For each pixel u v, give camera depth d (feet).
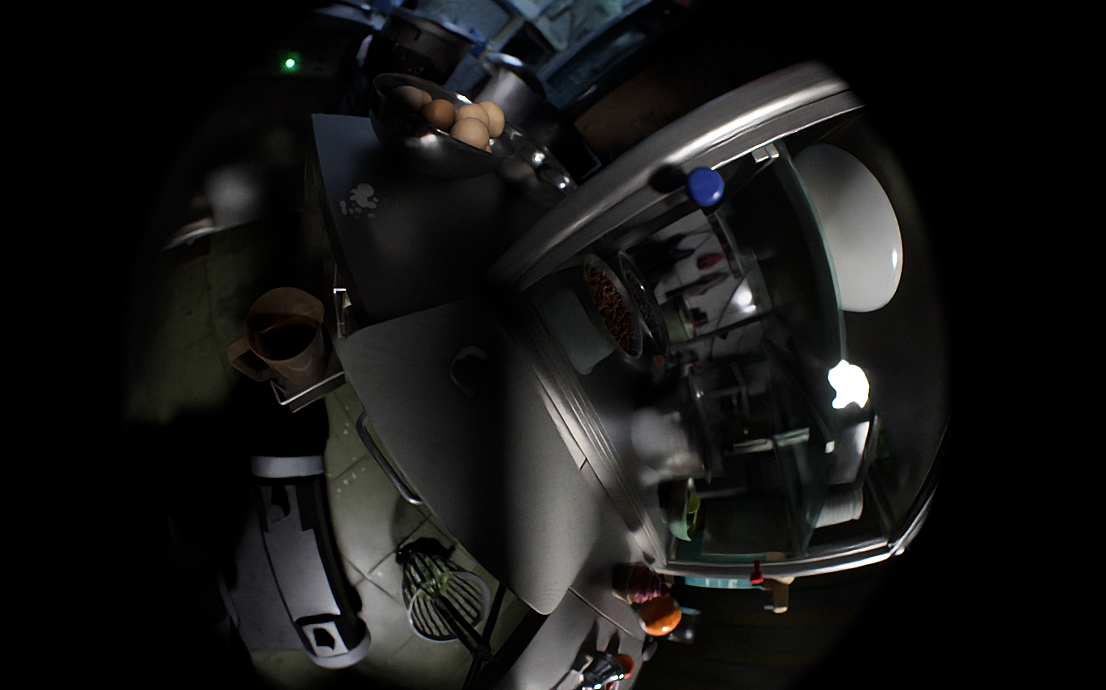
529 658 0.363
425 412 0.456
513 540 0.490
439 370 0.509
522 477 0.578
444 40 0.657
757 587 0.618
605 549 0.759
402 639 1.153
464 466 0.478
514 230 0.963
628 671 0.421
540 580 0.490
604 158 4.501
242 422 1.006
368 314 0.441
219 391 0.873
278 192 1.037
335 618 0.657
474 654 0.303
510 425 0.606
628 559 0.852
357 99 0.846
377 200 0.503
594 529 0.709
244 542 0.505
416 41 0.578
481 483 0.492
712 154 0.252
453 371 0.515
